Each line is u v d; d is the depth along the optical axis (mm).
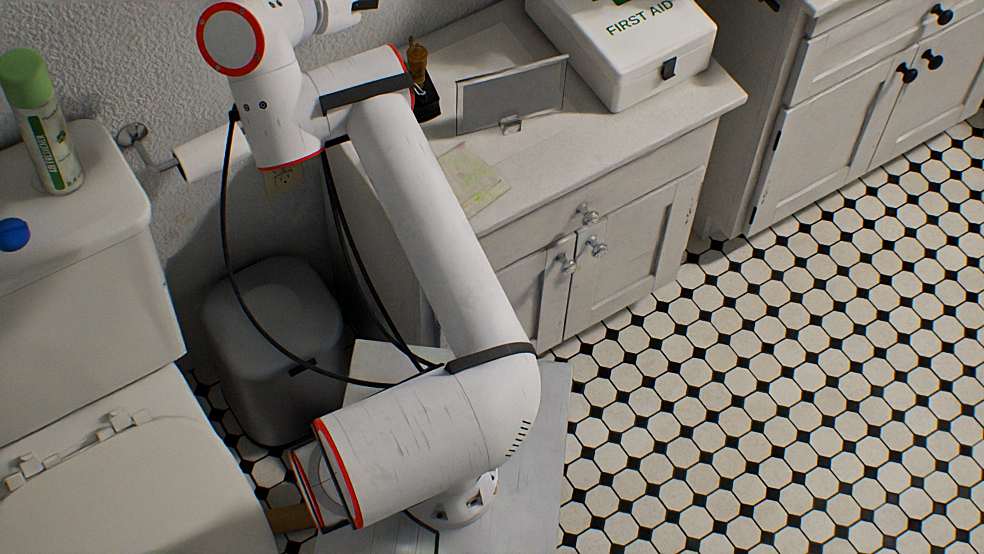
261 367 2241
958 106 2760
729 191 2562
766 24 2217
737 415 2539
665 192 2279
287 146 1485
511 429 1356
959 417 2551
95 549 1906
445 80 2148
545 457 1967
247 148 1995
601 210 2196
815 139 2491
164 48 1903
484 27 2213
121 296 1900
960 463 2499
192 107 2025
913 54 2436
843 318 2662
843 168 2664
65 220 1786
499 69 2164
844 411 2550
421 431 1323
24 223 1756
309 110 1486
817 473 2479
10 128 1853
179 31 1895
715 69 2179
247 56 1447
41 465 1981
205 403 2517
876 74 2411
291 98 1479
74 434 2052
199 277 2352
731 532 2411
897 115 2602
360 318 2539
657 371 2584
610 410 2536
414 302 2154
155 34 1874
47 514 1932
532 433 1987
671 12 2114
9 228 1751
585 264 2311
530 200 2026
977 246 2767
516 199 2027
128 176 1831
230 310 2292
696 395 2559
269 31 1448
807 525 2423
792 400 2560
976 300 2695
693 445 2502
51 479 1962
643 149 2090
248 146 2164
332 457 1336
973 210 2816
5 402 1934
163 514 1938
